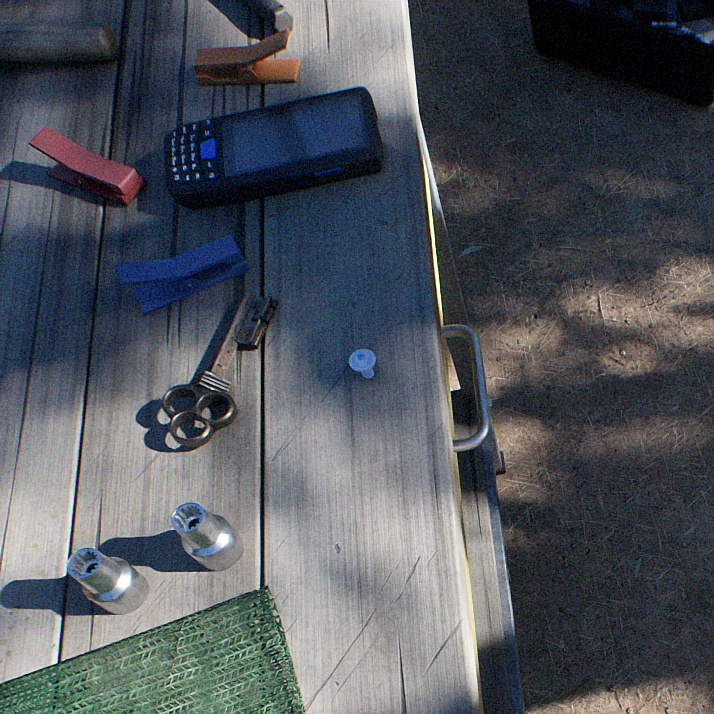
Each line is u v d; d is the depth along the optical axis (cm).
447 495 52.3
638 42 177.8
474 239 175.6
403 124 65.2
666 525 147.2
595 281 169.1
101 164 63.3
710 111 185.3
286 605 50.1
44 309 60.4
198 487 53.7
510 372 162.1
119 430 55.8
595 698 136.0
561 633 140.7
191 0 72.8
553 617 141.9
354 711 47.3
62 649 50.0
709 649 138.0
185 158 61.9
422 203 62.0
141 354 58.1
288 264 60.4
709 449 152.4
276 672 47.8
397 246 60.4
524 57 196.1
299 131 62.8
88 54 68.9
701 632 139.3
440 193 181.1
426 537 51.2
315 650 48.9
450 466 53.8
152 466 54.5
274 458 54.2
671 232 172.7
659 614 141.0
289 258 60.7
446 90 193.3
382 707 47.3
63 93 69.3
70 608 51.0
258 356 57.5
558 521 149.0
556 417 157.4
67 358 58.5
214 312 59.1
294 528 52.1
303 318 58.4
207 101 67.7
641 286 167.8
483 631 117.4
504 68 195.1
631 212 175.6
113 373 57.7
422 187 63.2
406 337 57.2
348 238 61.0
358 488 52.9
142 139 66.5
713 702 134.6
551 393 159.6
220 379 55.6
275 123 63.3
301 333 57.9
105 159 63.5
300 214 62.3
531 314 167.1
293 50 69.4
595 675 137.3
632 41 179.8
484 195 180.1
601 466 152.7
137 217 63.2
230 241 59.4
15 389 57.7
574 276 170.0
